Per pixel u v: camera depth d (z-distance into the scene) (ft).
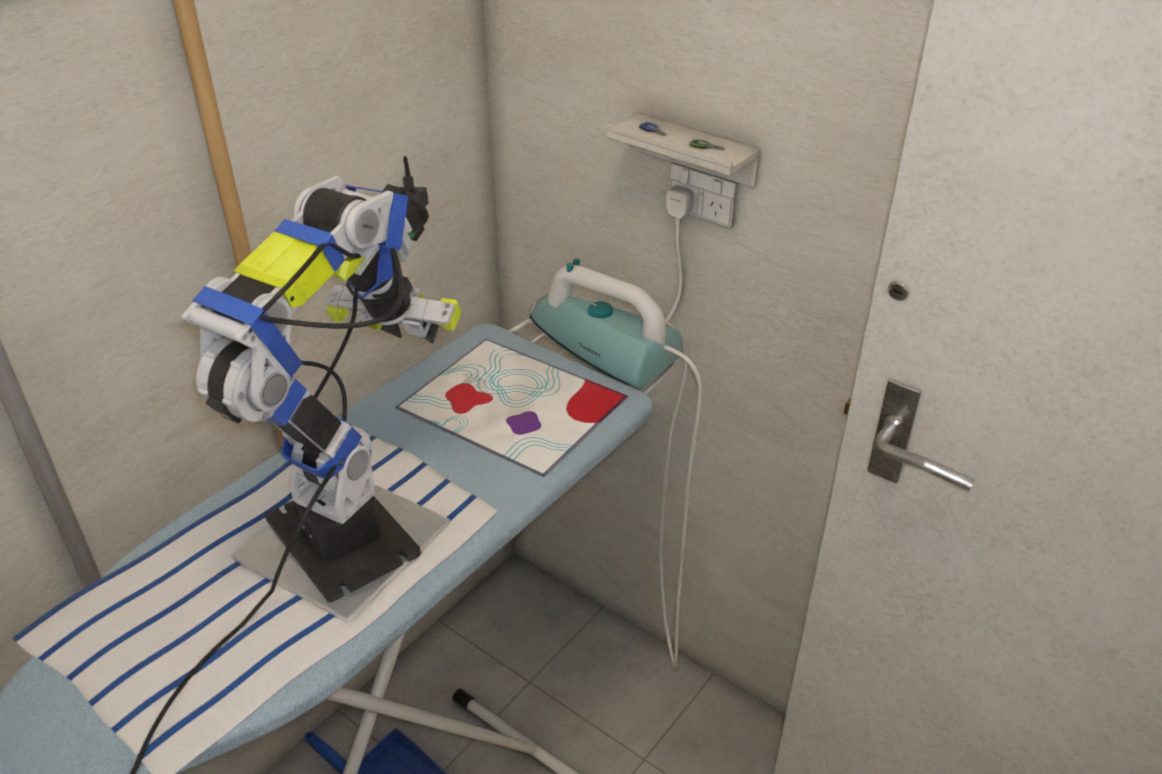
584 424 4.791
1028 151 3.250
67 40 3.783
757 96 4.686
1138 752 4.165
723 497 6.179
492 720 6.730
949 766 4.904
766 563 6.227
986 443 3.882
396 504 4.314
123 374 4.528
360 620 3.850
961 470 4.013
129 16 3.937
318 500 3.977
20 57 3.673
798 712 5.421
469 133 5.766
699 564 6.645
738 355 5.539
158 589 3.973
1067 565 3.930
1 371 3.849
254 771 6.407
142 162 4.214
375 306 3.835
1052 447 3.718
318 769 6.523
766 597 6.383
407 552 4.051
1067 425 3.638
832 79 4.414
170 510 5.044
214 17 4.227
